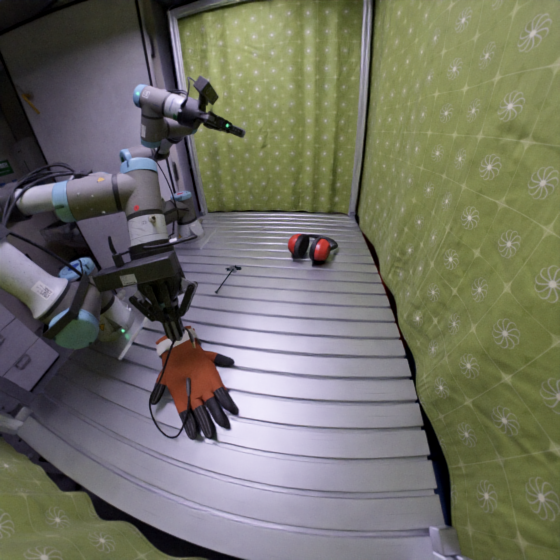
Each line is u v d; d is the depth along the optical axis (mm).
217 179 1029
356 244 781
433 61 250
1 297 953
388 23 373
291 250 680
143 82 694
